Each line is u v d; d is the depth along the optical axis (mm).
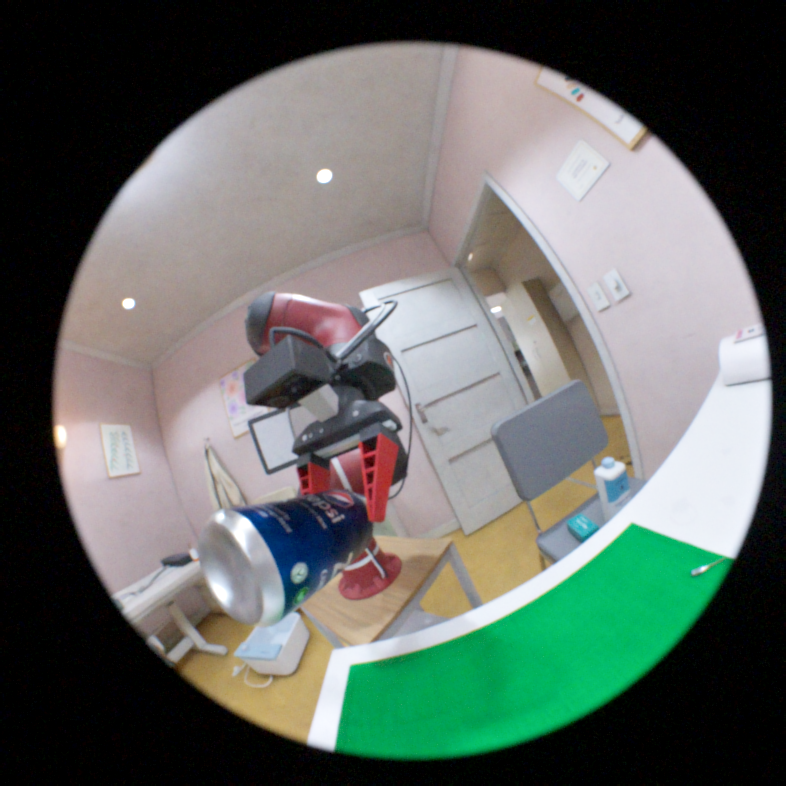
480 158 834
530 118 437
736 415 153
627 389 761
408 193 1432
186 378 1637
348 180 1131
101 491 674
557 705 52
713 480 131
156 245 723
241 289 1614
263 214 1080
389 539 751
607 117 200
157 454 1433
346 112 629
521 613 170
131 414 1225
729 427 156
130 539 772
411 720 78
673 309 435
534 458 658
